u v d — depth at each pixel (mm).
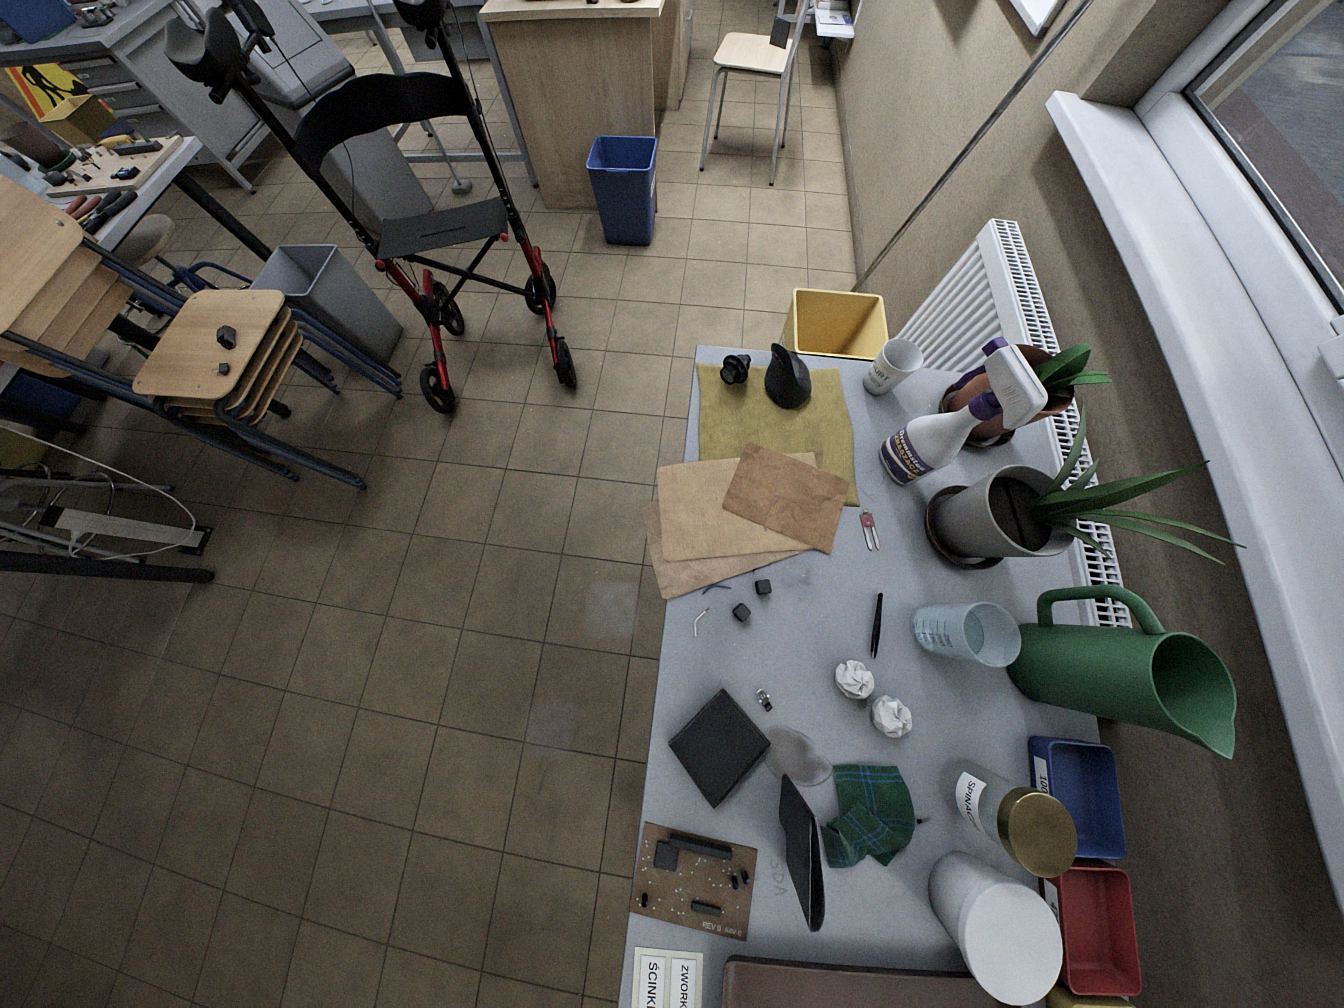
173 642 1215
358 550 1304
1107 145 572
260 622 1231
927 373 586
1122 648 325
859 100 1773
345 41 2746
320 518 1350
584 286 1674
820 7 1980
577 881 978
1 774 1078
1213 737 285
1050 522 396
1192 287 463
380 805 1047
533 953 926
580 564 1264
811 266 1673
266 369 945
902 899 374
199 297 898
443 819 1033
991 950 303
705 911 374
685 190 1876
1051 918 308
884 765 417
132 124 1682
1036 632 422
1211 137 506
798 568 493
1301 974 296
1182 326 440
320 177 874
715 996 353
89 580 1300
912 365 526
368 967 917
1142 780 456
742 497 523
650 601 1217
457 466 1399
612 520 1310
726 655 462
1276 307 427
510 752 1087
